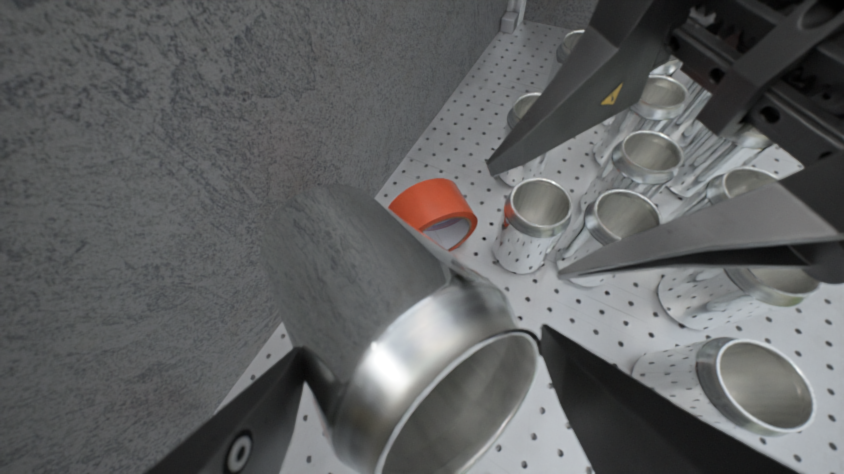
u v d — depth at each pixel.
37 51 0.134
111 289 0.196
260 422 0.069
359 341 0.073
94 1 0.142
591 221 0.292
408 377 0.068
